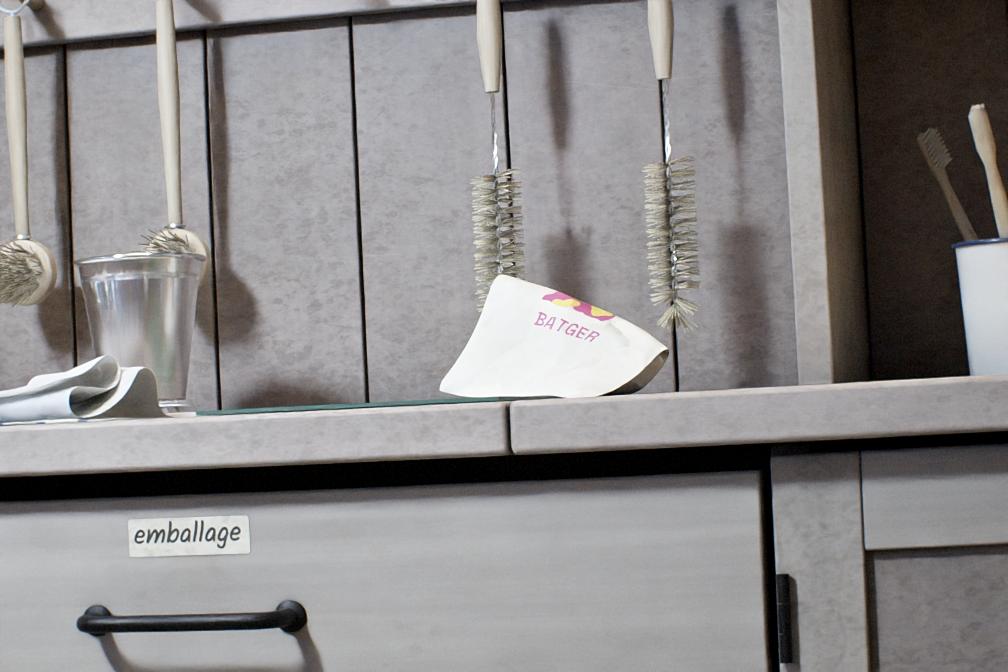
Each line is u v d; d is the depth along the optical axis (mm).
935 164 1733
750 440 1427
